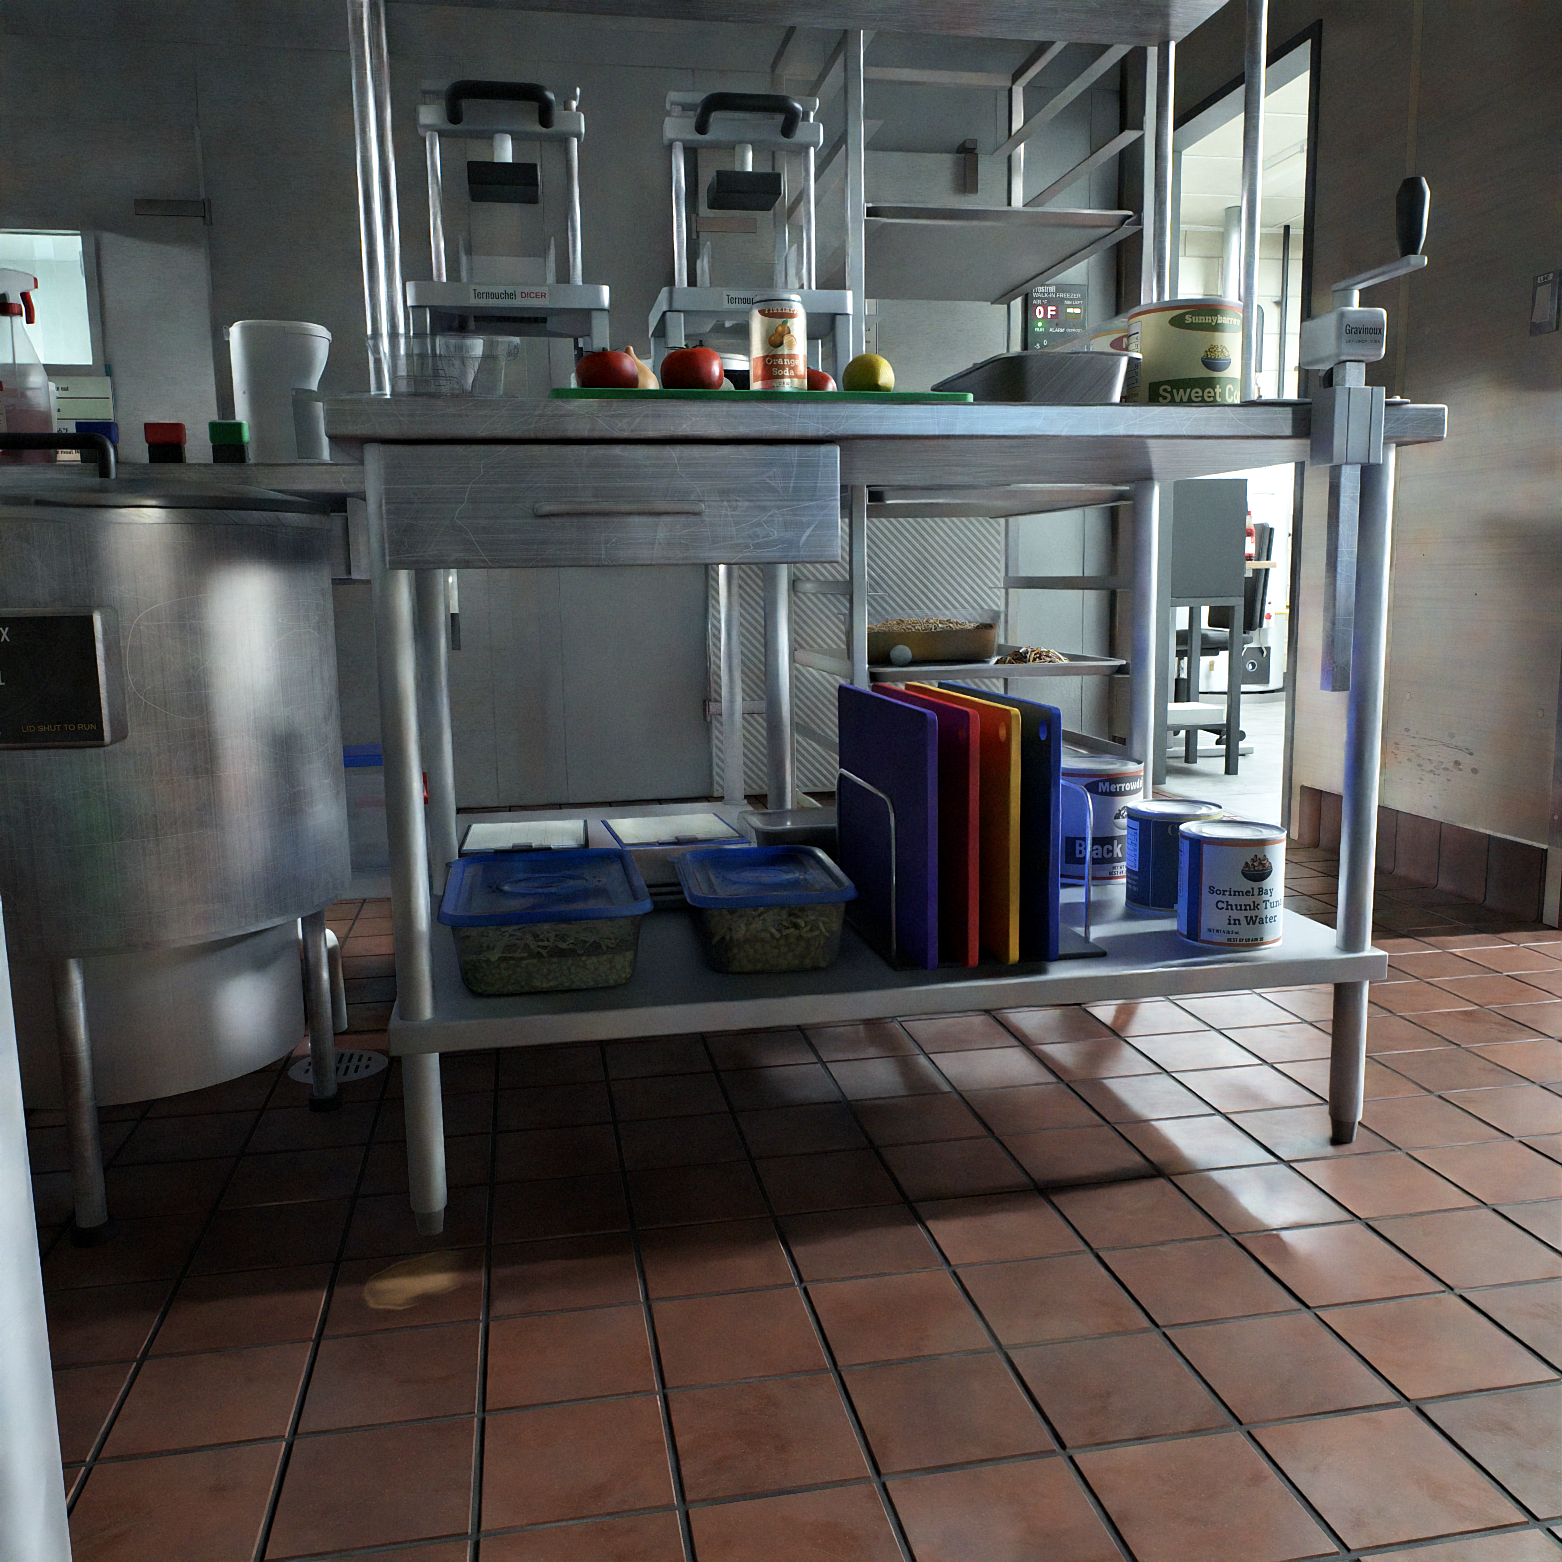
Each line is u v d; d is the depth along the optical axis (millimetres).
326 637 1693
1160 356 1889
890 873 1769
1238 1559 1021
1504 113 2808
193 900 1522
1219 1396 1223
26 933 1461
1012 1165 1704
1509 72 2789
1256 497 7274
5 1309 218
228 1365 1296
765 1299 1399
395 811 1466
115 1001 1558
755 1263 1472
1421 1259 1457
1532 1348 1288
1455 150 2957
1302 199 7205
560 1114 1890
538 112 1842
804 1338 1326
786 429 1442
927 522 4502
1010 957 1640
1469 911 2909
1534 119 2728
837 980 1627
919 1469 1131
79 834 1457
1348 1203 1587
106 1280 1459
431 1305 1398
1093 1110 1878
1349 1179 1649
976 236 2327
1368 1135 1775
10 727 1376
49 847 1452
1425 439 1583
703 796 4579
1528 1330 1319
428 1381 1266
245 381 2308
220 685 1520
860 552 2266
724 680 2848
